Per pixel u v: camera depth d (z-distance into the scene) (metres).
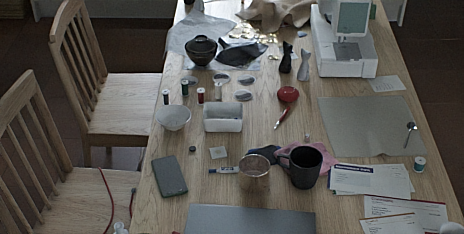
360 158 1.635
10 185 2.588
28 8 3.858
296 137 1.708
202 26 2.228
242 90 1.894
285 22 2.251
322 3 2.085
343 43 1.950
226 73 1.975
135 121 2.234
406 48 3.499
